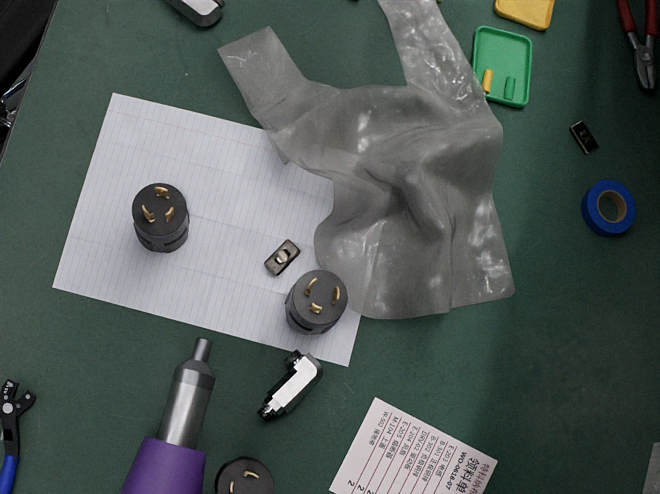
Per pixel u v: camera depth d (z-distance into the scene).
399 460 0.883
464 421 0.887
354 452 0.884
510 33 0.914
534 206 0.908
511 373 0.892
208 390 0.842
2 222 0.906
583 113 0.918
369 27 0.926
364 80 0.920
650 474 0.772
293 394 0.864
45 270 0.901
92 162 0.911
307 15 0.927
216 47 0.923
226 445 0.886
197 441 0.886
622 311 0.898
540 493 0.881
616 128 0.916
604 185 0.892
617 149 0.914
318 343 0.894
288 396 0.864
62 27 0.926
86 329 0.896
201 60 0.922
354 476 0.882
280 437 0.886
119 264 0.901
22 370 0.892
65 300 0.899
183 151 0.912
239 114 0.916
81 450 0.885
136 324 0.896
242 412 0.889
